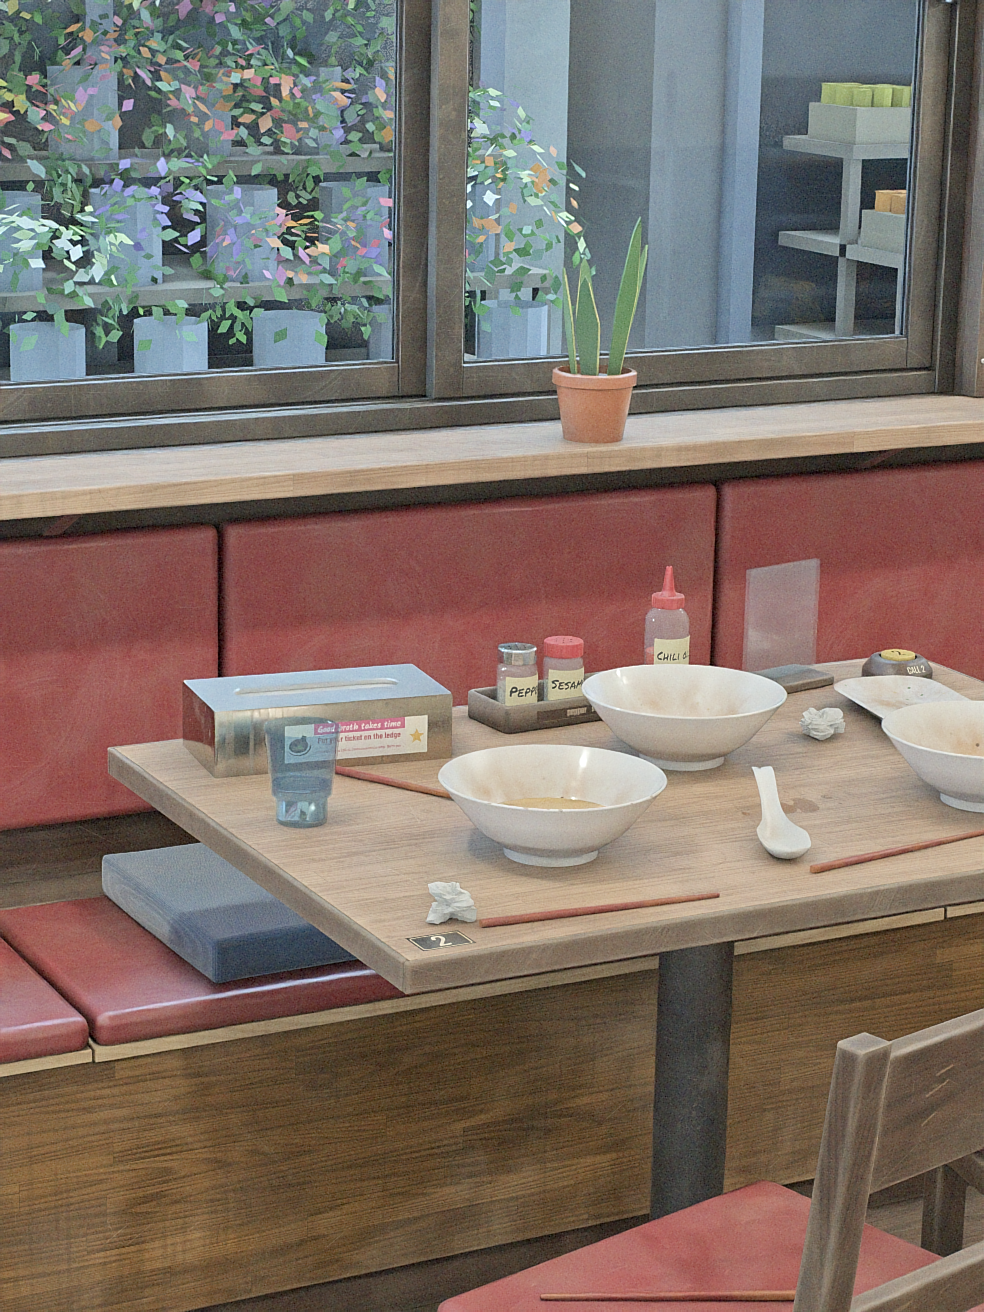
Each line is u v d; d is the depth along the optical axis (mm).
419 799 2875
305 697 2973
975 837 2793
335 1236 3252
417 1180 3286
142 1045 3072
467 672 3630
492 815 2633
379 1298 3332
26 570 3331
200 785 2905
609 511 3671
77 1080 3060
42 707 3378
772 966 3448
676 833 2786
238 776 2937
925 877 2675
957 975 3583
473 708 3153
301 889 2612
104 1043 3051
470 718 3163
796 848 2694
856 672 3387
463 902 2516
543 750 2802
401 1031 3230
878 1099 2023
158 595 3413
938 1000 3578
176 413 3511
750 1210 2582
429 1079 3262
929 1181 2870
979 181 3867
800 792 2923
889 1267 2479
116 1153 3101
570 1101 3358
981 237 3875
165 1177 3135
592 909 2557
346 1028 3197
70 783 3417
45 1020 3024
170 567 3412
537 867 2680
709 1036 2988
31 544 3330
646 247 3544
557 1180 3375
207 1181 3160
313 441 3519
